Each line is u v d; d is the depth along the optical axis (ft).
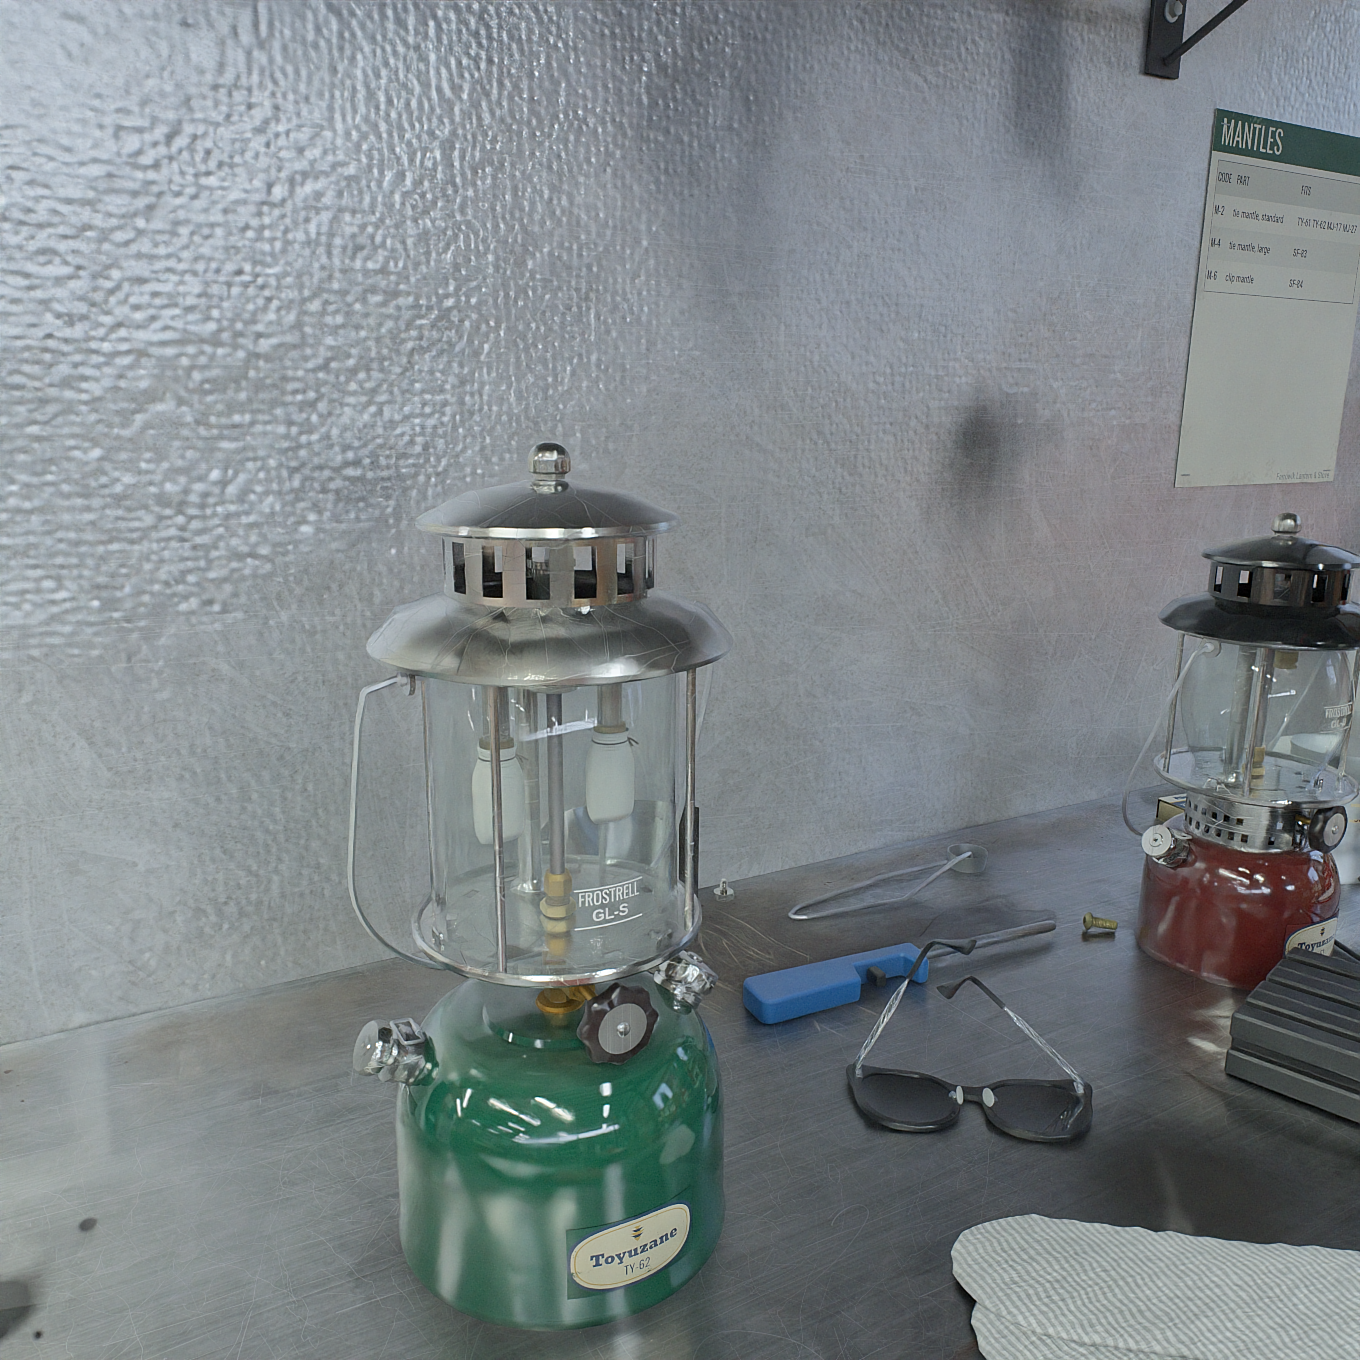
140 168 2.076
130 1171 1.900
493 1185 1.535
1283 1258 1.682
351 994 2.480
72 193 2.033
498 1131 1.537
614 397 2.630
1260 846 2.520
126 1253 1.715
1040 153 3.087
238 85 2.124
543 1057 1.602
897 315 2.970
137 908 2.353
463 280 2.404
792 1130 2.018
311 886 2.526
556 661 1.365
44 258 2.034
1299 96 3.539
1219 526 3.796
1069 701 3.618
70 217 2.040
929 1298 1.636
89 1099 2.097
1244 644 2.377
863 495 3.042
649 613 1.478
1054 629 3.514
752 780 3.065
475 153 2.360
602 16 2.428
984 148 2.992
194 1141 1.979
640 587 1.506
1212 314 3.549
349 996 2.472
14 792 2.194
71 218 2.041
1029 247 3.139
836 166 2.786
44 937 2.277
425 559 2.493
